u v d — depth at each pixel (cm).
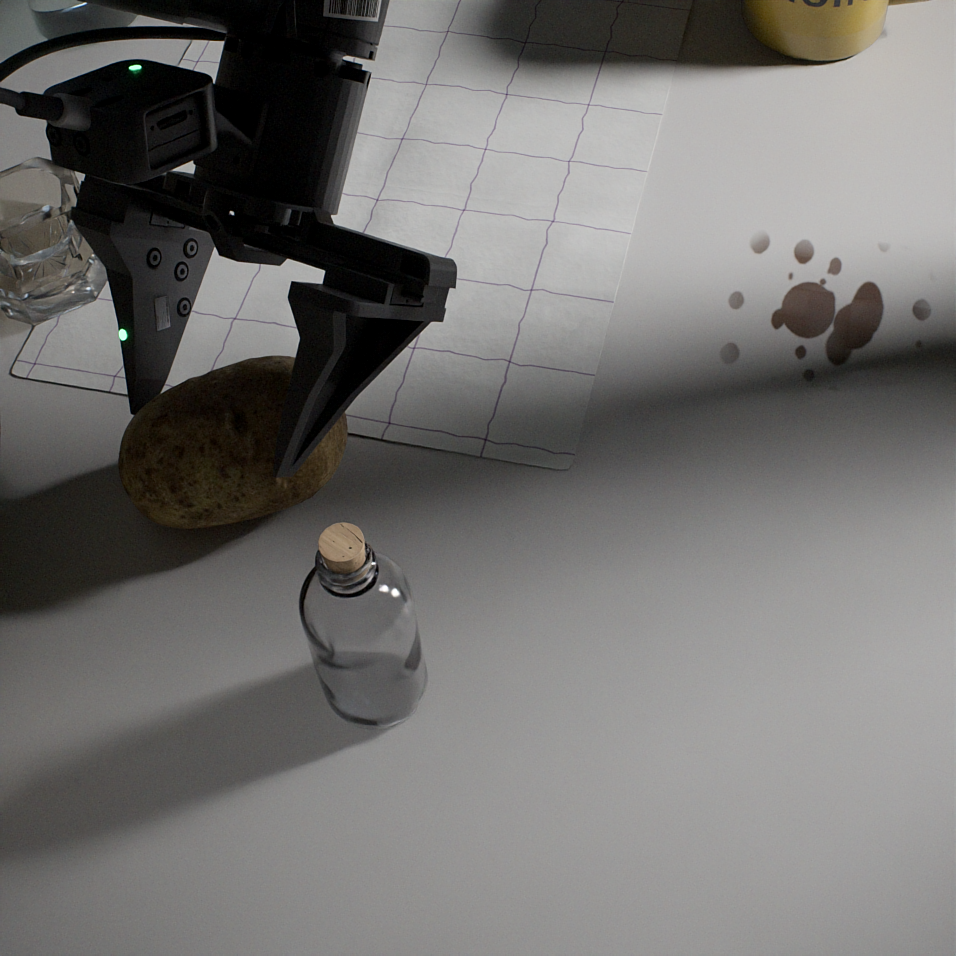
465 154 75.7
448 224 73.0
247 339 69.8
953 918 52.4
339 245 57.7
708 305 69.3
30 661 61.1
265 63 56.0
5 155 78.7
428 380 67.8
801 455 64.2
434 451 65.7
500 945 53.2
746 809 55.5
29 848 56.4
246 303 71.1
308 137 56.8
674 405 66.2
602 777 56.6
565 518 63.3
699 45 79.6
